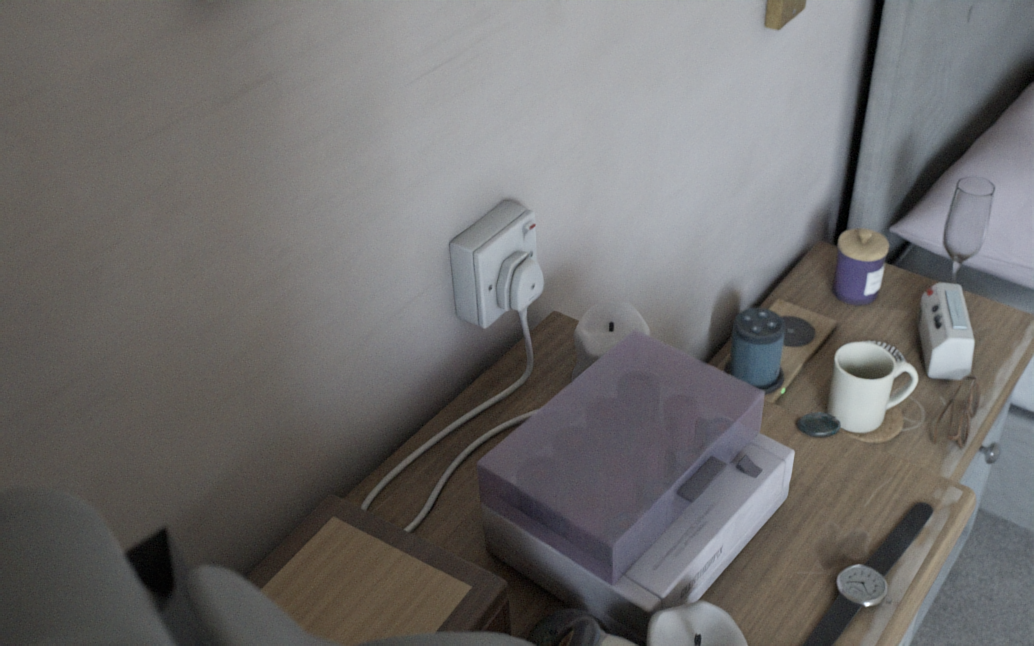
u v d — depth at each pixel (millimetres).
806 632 881
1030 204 1805
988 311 1725
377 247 951
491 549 940
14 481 728
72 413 747
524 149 1085
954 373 1598
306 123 832
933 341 1592
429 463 1037
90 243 712
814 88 1670
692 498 862
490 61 991
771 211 1702
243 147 789
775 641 876
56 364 723
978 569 2069
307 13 795
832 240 2009
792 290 1781
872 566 922
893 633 881
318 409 962
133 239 738
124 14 675
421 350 1059
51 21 638
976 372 1618
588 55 1120
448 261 1045
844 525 964
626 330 1070
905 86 1764
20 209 663
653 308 1467
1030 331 1685
